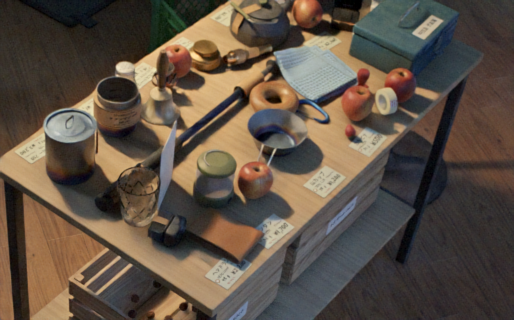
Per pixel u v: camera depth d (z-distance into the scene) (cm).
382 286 284.2
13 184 204.2
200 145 210.7
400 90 217.2
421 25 226.3
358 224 268.8
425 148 318.4
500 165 317.3
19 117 323.6
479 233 298.3
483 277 287.5
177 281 187.8
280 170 206.8
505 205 306.1
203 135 212.6
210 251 192.6
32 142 209.7
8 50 345.1
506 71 348.3
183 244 193.5
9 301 277.3
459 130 327.0
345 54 231.8
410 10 225.6
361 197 261.7
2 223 294.9
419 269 288.6
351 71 227.0
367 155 210.4
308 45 233.2
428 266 289.4
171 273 189.0
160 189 195.1
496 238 297.3
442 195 307.7
